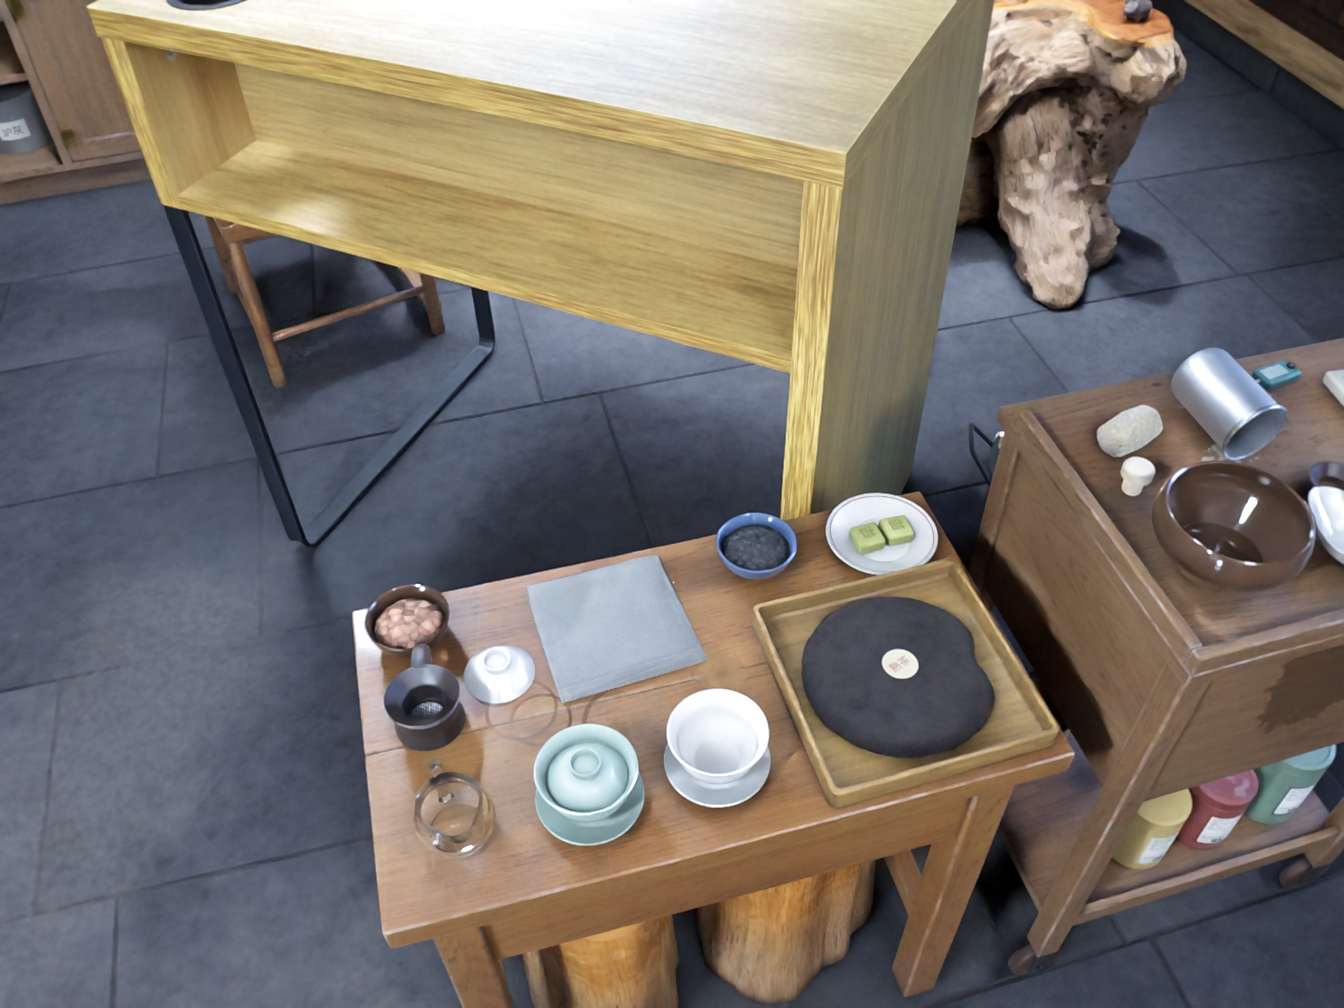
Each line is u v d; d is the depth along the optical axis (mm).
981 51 1554
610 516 2118
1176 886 1401
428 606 1135
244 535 2101
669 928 1419
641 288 1344
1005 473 1262
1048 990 1485
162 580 2026
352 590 2002
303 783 1730
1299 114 3194
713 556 1216
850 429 1476
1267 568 972
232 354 1724
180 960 1533
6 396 2406
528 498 2156
